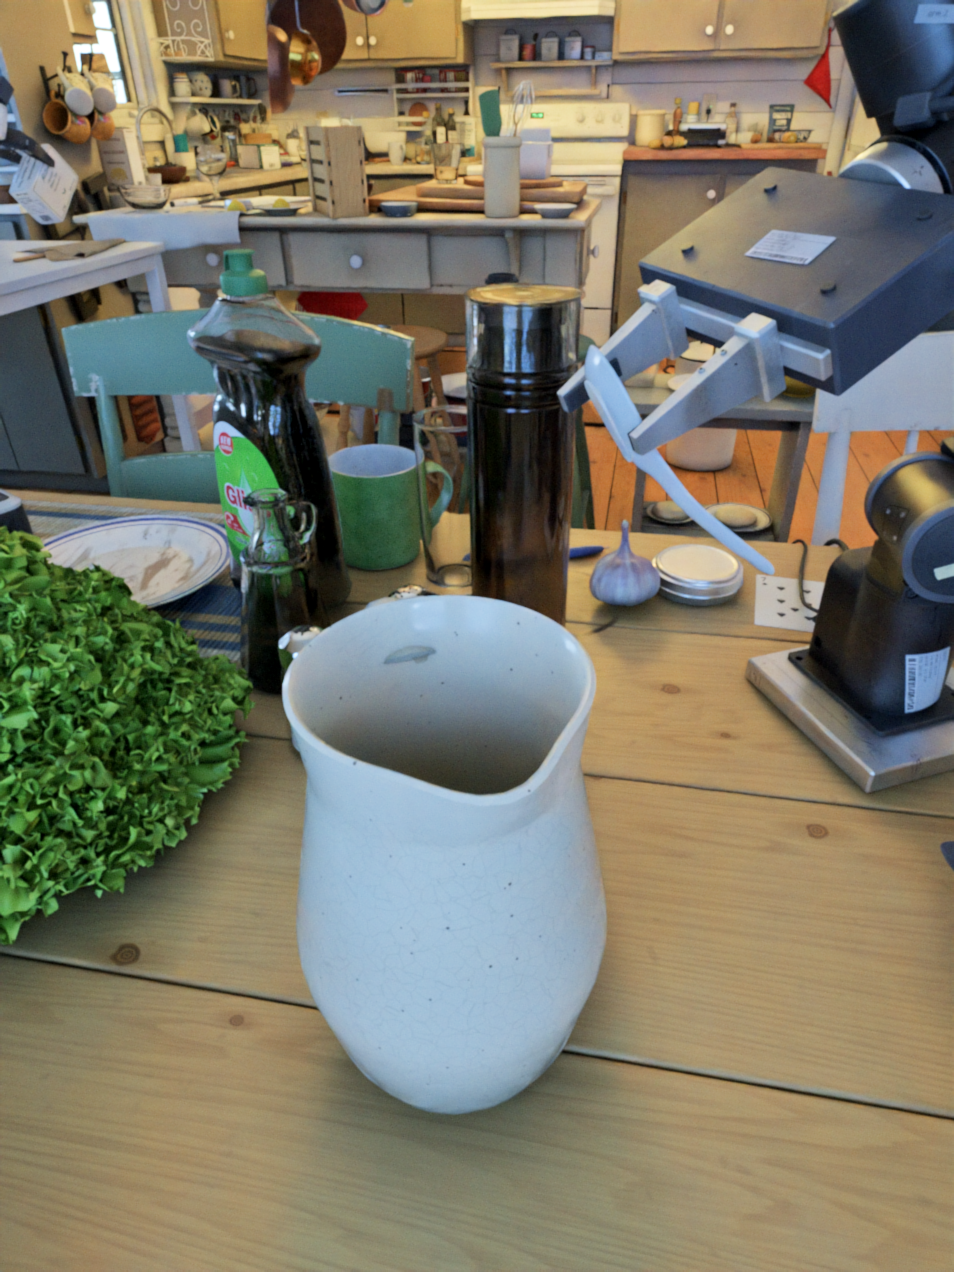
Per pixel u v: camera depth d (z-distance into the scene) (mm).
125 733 442
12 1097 342
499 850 254
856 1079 345
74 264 1782
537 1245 295
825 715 526
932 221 331
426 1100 313
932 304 337
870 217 350
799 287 339
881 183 364
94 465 2741
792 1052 355
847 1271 288
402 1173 316
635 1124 330
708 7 3855
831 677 555
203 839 464
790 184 392
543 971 281
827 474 855
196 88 3994
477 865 253
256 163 3984
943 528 440
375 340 895
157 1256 294
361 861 259
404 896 257
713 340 391
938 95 343
